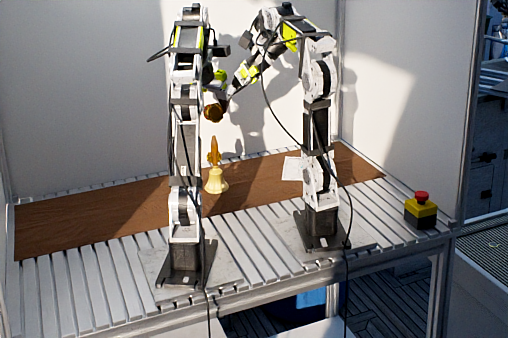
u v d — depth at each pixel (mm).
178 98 1509
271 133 2229
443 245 1719
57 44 1852
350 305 3023
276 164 2128
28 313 1414
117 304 1433
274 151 2236
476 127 3140
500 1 3183
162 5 1937
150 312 1404
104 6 1870
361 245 1607
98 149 1999
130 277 1534
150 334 1434
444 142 1733
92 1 1853
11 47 1805
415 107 1843
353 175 2027
